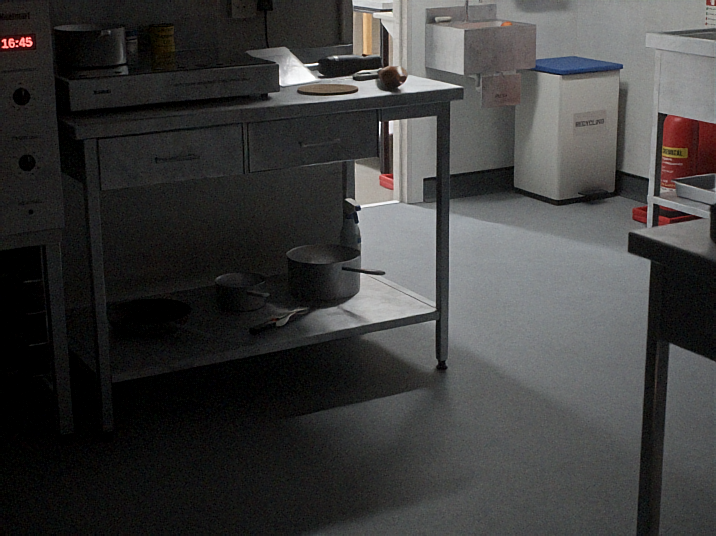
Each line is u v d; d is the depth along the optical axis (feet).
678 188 17.963
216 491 11.197
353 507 10.883
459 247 18.511
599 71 21.033
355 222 14.859
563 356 14.256
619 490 11.130
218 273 14.797
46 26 11.036
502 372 13.815
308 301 14.050
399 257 18.056
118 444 12.156
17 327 12.238
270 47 14.449
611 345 14.573
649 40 17.524
